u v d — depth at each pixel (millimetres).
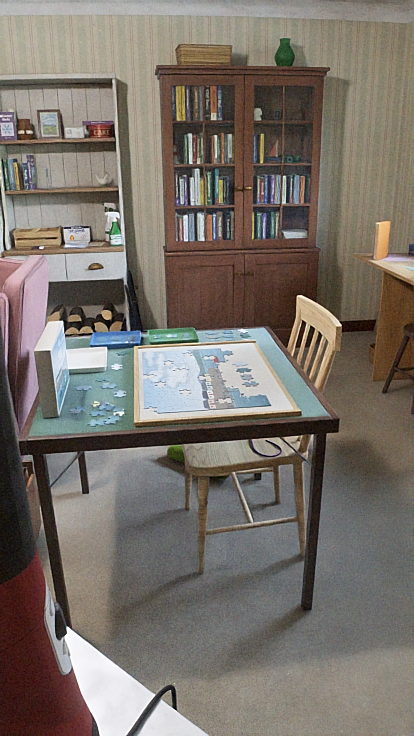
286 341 4131
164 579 1904
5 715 451
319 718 1407
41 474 1455
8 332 2026
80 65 3572
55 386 1482
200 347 2015
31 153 3701
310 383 1709
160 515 2248
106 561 1991
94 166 3786
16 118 3609
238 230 3809
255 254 3830
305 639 1653
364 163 4050
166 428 1440
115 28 3519
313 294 3993
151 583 1886
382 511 2251
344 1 3541
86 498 2363
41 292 2301
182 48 3363
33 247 3611
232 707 1442
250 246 3861
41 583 451
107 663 784
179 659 1591
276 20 3624
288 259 3874
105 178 3696
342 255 4286
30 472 2039
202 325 3969
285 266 3895
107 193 3862
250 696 1473
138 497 2368
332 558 1992
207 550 2044
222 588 1861
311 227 3868
